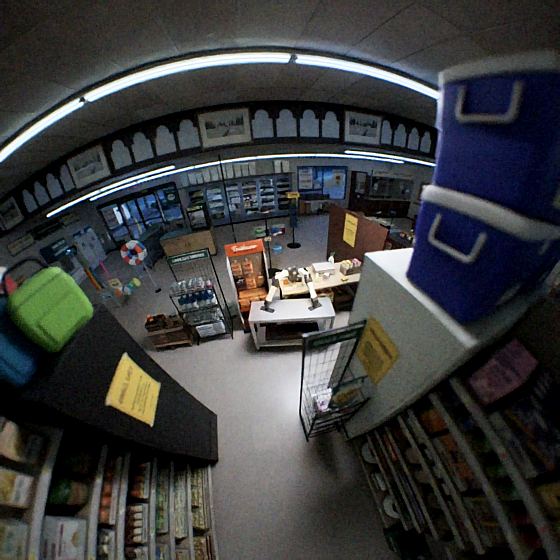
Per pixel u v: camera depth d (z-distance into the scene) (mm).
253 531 1018
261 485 1357
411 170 6744
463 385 546
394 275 715
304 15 608
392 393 811
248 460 1551
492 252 322
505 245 284
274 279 2225
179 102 1978
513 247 267
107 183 3332
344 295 3005
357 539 892
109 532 361
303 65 1403
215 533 931
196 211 4810
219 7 464
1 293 297
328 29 756
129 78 931
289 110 2759
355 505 1139
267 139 3067
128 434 643
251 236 6443
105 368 645
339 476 1374
